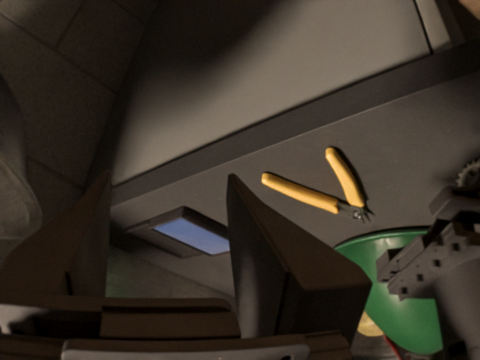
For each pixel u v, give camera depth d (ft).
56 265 0.292
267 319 0.369
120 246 2.056
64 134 2.055
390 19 1.047
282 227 0.398
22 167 0.813
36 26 2.034
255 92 1.336
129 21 2.630
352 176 1.139
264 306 0.379
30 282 0.266
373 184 1.200
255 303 0.407
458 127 0.909
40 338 0.242
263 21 1.545
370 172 1.145
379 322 1.575
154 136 1.710
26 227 0.976
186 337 0.247
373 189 1.226
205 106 1.524
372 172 1.144
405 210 1.319
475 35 3.754
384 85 0.914
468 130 0.911
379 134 0.988
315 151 1.093
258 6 1.645
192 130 1.504
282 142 1.078
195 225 1.534
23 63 1.930
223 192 1.369
